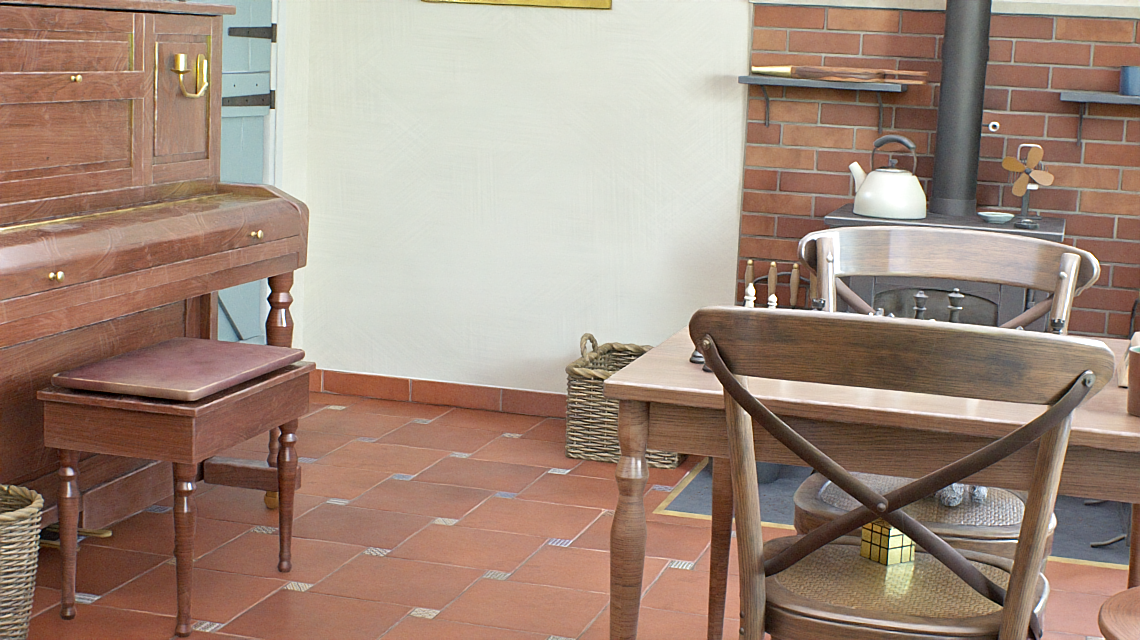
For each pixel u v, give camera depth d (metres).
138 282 3.628
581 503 4.697
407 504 4.607
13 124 3.561
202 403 3.472
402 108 5.735
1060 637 3.795
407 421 5.579
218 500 4.558
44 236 3.396
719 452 2.501
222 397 3.536
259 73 5.470
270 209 4.243
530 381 5.742
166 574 3.933
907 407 2.409
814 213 5.394
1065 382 2.192
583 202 5.611
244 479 4.485
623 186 5.568
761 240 5.449
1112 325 5.198
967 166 5.017
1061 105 5.154
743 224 5.460
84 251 3.430
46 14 3.636
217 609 3.716
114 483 4.120
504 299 5.728
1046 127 5.180
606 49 5.523
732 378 2.299
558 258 5.659
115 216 3.789
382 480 4.837
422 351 5.832
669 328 5.590
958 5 4.958
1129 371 2.428
